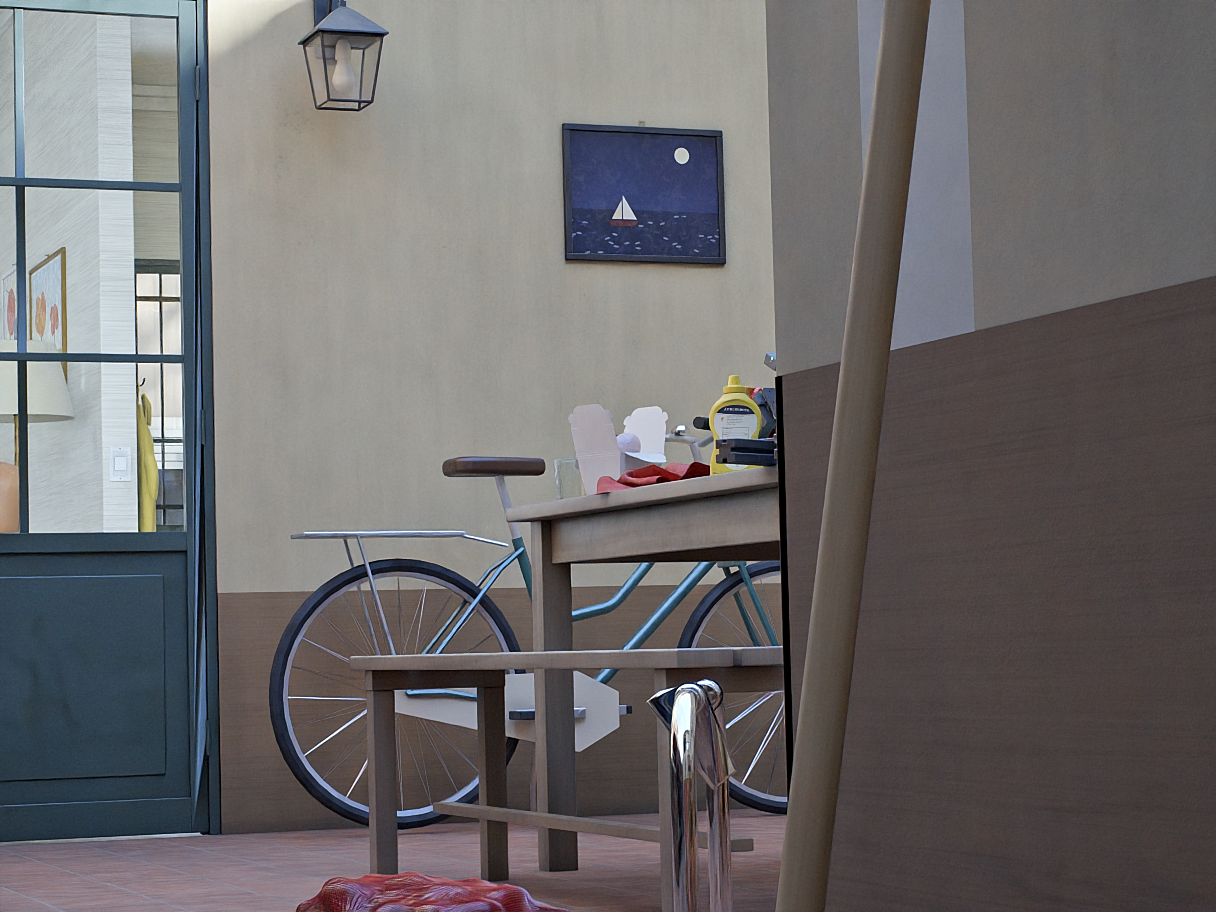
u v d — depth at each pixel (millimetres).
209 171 7399
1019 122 1473
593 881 5531
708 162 7913
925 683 1566
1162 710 1346
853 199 1651
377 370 7520
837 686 1337
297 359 7440
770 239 7977
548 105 7756
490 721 5626
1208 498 1310
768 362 5328
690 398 7851
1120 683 1380
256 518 7368
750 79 7990
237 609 7331
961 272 1530
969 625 1520
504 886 4343
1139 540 1365
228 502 7344
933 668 1558
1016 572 1474
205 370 7356
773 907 4893
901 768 1592
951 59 1541
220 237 7387
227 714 7302
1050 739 1442
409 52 7617
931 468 1560
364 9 7579
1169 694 1340
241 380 7380
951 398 1539
